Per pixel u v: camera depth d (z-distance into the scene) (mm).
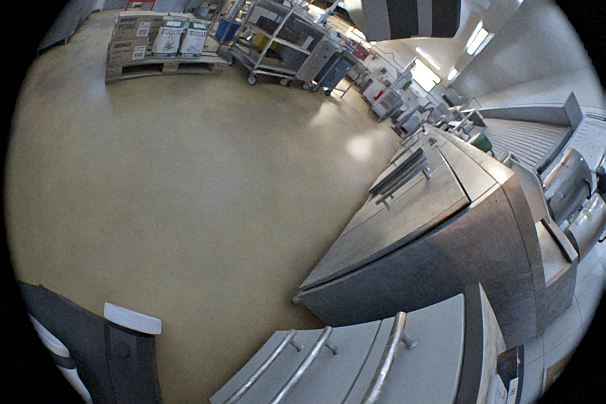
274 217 1017
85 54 511
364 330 304
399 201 641
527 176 241
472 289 193
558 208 295
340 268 532
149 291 454
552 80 641
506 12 582
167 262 564
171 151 838
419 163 645
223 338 518
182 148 894
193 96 1181
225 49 2140
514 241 230
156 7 1203
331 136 2139
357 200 1627
